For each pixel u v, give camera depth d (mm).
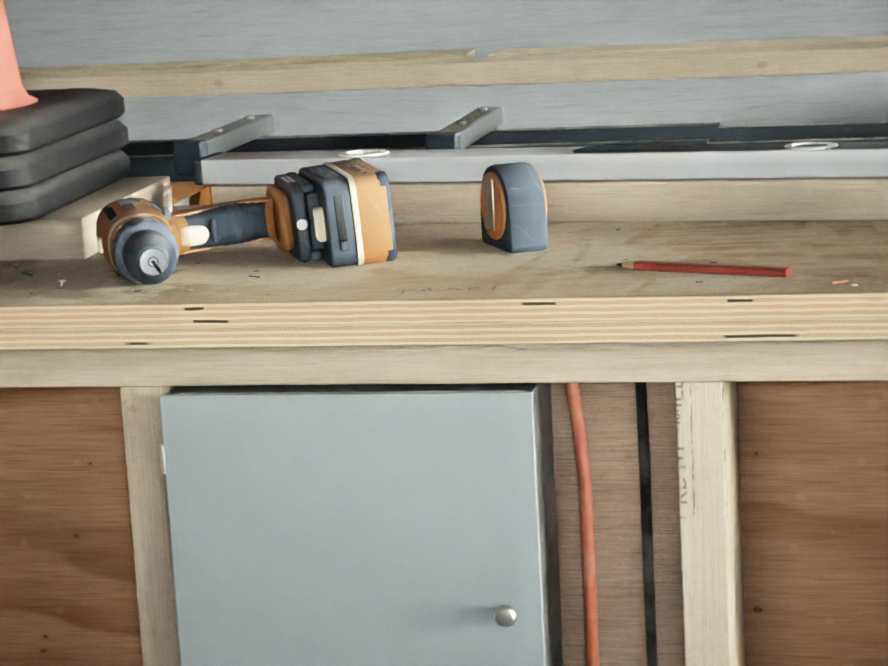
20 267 2068
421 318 1804
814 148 2091
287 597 1891
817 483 1942
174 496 1893
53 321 1866
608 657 1961
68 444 2072
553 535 1927
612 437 1921
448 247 2048
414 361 1843
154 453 1906
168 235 1931
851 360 1773
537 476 1852
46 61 6040
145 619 1938
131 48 5986
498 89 5815
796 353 1780
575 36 5749
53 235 2094
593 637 1883
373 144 3974
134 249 1885
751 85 5687
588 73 3662
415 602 1870
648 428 1913
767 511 1955
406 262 1981
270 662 1906
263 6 5893
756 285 1787
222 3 5913
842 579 1954
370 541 1867
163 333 1854
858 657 1966
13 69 2224
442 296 1813
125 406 1902
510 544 1844
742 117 5708
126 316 1853
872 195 2063
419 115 5870
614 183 2133
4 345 1883
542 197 1994
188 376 1885
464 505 1845
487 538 1846
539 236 1995
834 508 1943
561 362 1819
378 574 1871
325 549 1876
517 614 1855
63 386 1909
